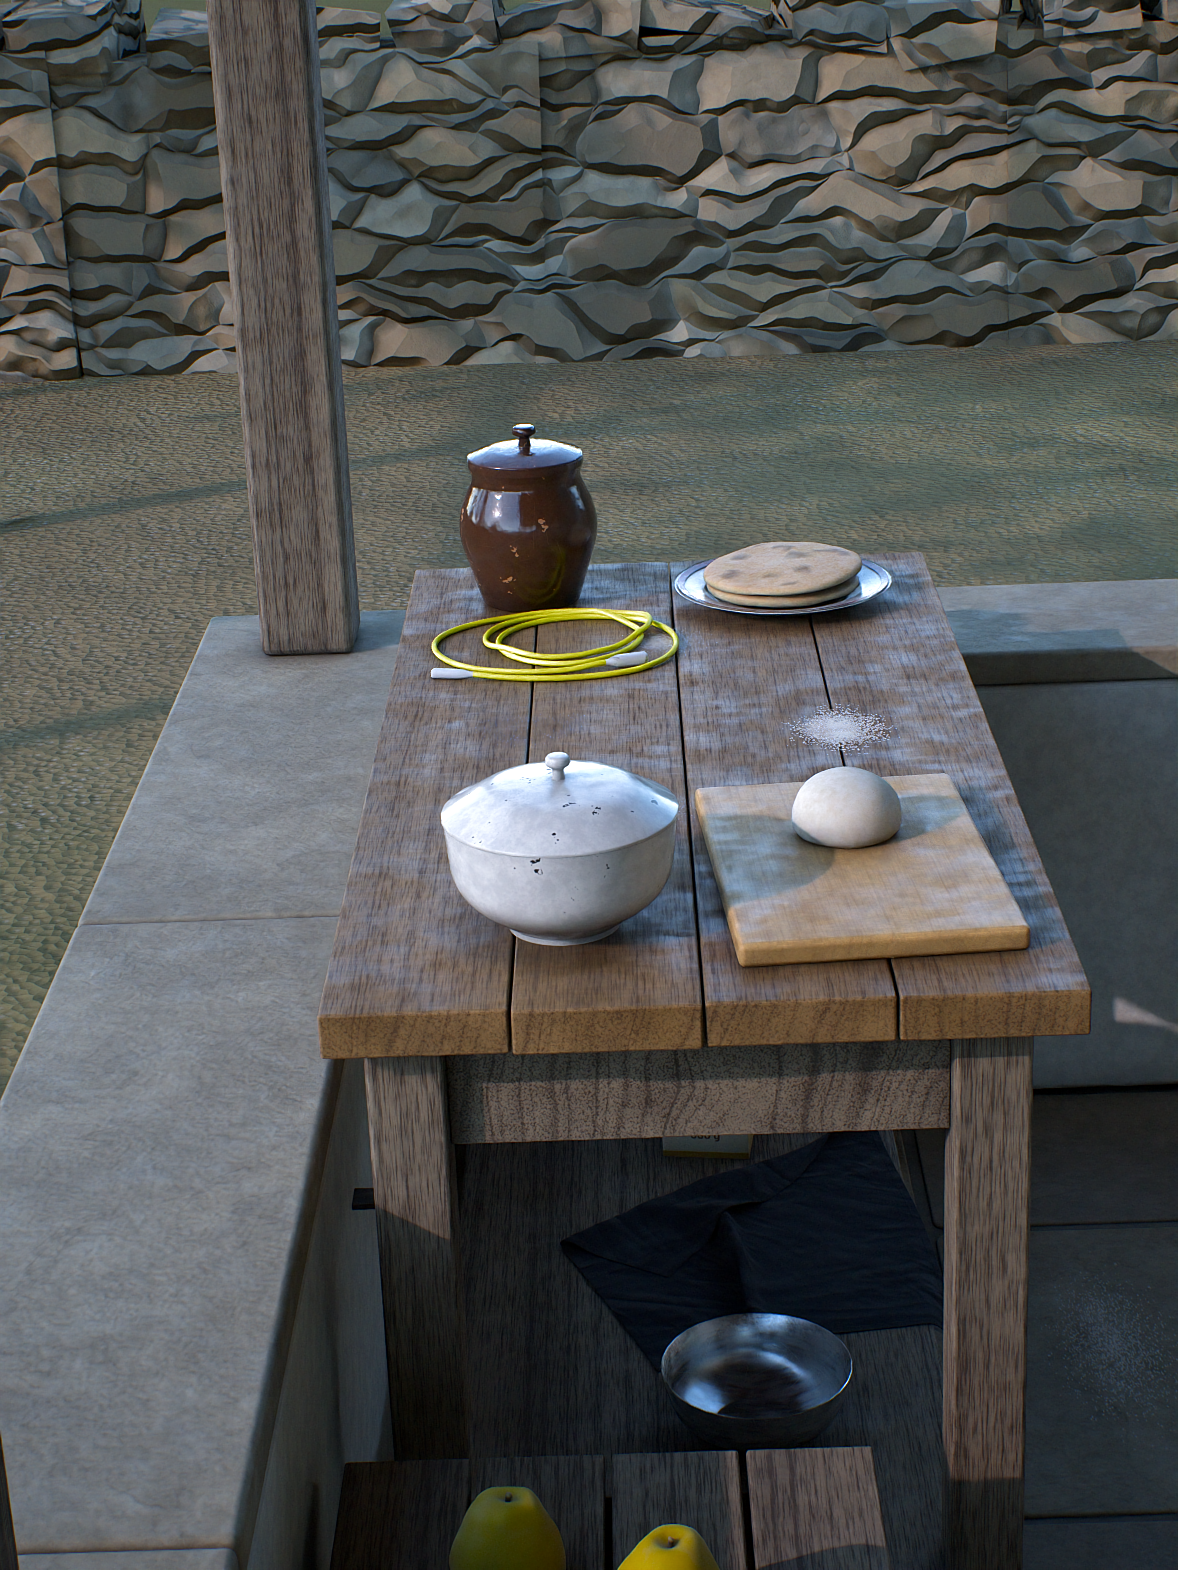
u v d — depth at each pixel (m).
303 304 3.383
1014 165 7.828
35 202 7.873
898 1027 2.197
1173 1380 3.035
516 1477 2.205
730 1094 2.271
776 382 7.678
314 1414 2.234
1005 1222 2.291
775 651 2.991
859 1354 2.783
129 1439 1.927
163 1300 2.097
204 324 8.018
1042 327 7.978
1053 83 7.752
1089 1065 3.666
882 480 6.655
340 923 2.352
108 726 5.205
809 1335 2.710
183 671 5.495
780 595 3.086
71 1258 2.160
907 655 2.961
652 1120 2.280
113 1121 2.372
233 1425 1.938
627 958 2.262
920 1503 2.548
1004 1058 2.236
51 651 5.649
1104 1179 3.455
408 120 7.790
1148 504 6.365
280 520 3.482
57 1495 1.868
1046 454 6.826
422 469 6.925
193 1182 2.267
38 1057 2.494
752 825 2.465
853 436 7.071
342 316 8.001
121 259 7.955
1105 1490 2.853
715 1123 2.281
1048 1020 2.183
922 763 2.656
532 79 7.741
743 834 2.446
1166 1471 2.880
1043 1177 3.465
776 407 7.400
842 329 7.991
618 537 6.278
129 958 2.689
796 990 2.194
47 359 8.036
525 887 2.225
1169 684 3.474
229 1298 2.096
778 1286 2.905
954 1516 2.396
